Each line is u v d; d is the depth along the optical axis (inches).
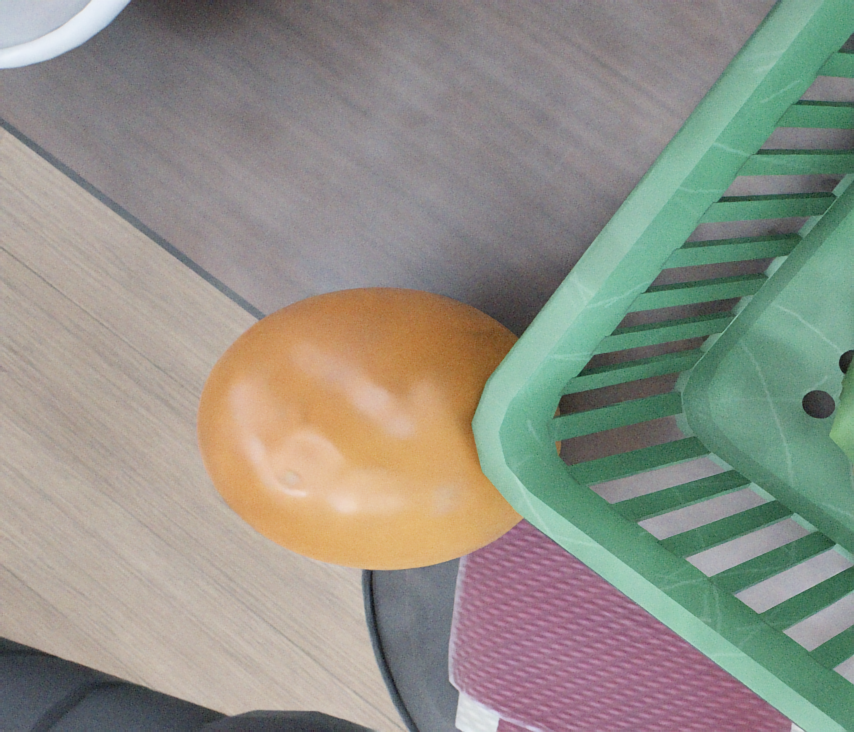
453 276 17.89
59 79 19.28
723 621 15.26
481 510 16.24
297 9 17.69
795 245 15.68
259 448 15.82
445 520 16.12
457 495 15.97
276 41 17.92
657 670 31.18
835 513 16.61
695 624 15.27
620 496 17.85
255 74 18.16
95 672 6.88
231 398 15.98
